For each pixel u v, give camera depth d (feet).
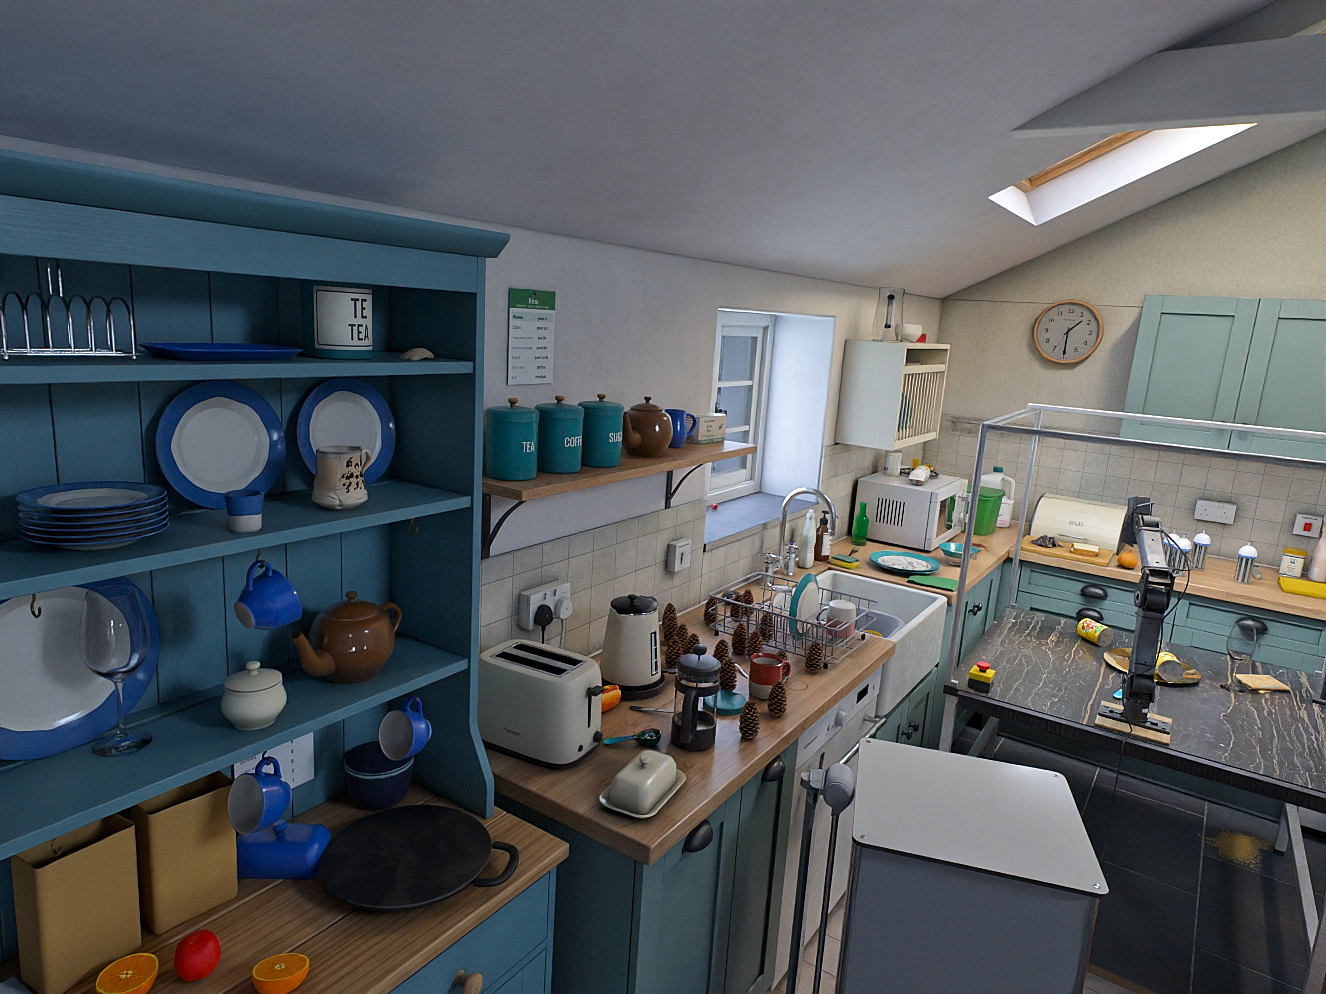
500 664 5.807
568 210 6.039
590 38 4.174
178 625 4.396
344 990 3.948
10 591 3.136
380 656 4.723
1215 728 8.585
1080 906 5.128
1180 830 10.939
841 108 5.863
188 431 4.234
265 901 4.481
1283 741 8.414
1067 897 5.137
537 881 4.994
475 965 4.649
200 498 4.256
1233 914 9.415
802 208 7.614
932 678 10.219
